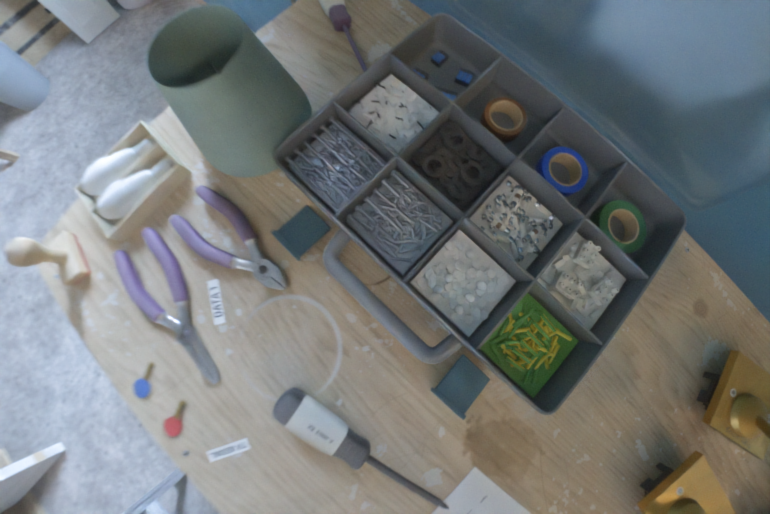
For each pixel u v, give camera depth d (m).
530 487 0.269
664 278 0.305
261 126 0.268
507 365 0.272
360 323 0.295
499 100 0.314
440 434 0.278
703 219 0.353
